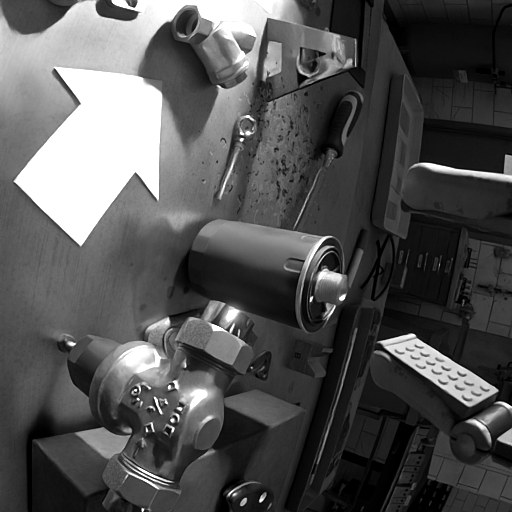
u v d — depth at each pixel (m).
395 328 2.216
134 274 0.306
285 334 0.542
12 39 0.181
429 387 0.089
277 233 0.315
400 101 0.774
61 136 0.228
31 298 0.234
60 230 0.244
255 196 0.422
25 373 0.235
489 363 2.706
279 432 0.388
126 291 0.302
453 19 2.713
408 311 3.137
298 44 0.363
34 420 0.243
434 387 0.088
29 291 0.232
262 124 0.407
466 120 3.004
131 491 0.160
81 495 0.191
